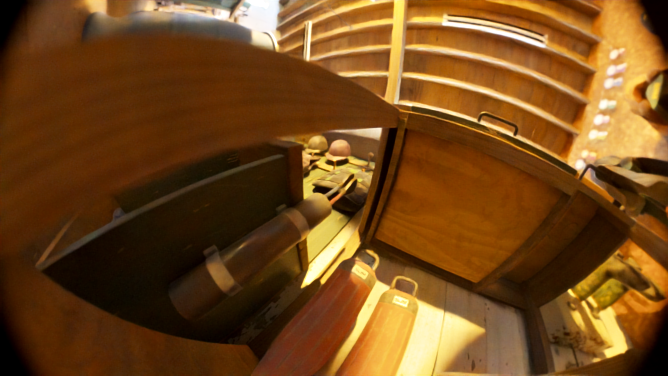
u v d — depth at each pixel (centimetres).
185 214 10.9
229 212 16.1
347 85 9.9
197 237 12.6
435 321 25.7
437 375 5.6
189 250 11.8
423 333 23.4
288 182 23.8
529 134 69.9
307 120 8.2
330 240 54.3
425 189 33.4
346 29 138.0
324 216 26.2
